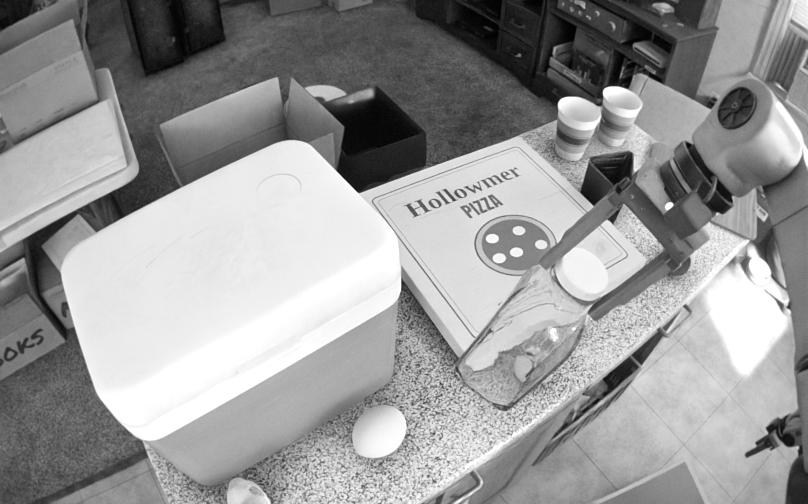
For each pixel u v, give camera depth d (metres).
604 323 0.823
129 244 0.526
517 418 0.718
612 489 1.489
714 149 0.360
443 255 0.848
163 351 0.445
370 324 0.593
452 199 0.929
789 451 1.512
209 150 1.824
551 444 1.276
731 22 2.054
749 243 2.191
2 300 1.630
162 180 2.353
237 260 0.517
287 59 3.058
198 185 0.586
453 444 0.693
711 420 1.628
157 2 2.643
